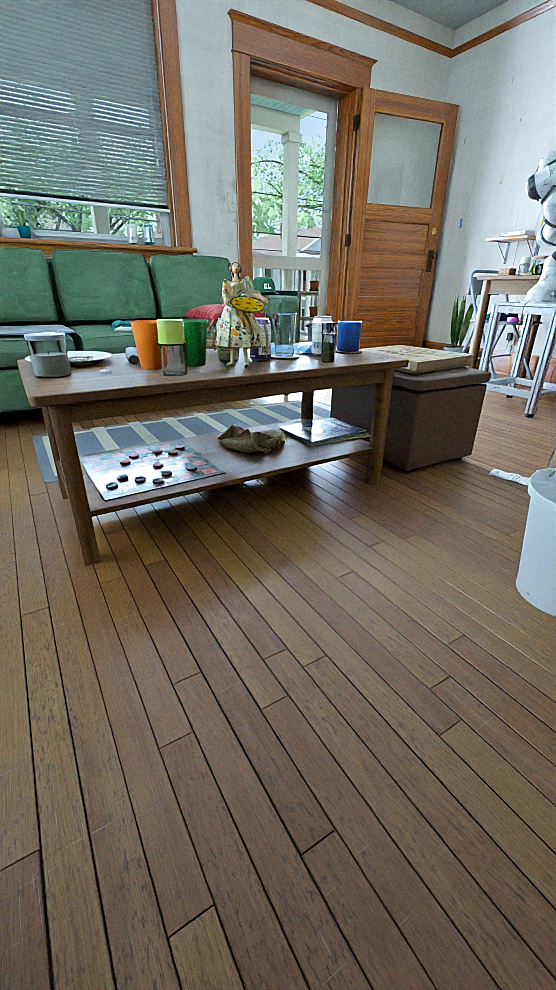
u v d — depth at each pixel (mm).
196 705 734
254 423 2240
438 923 485
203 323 1157
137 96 2558
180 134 2709
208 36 2609
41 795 602
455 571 1096
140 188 2747
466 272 3769
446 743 680
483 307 2887
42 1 2214
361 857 541
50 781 619
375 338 4002
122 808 588
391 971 451
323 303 3990
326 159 3493
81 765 641
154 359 1135
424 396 1511
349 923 484
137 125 2619
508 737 688
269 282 2715
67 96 2402
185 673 795
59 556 1133
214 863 533
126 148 2628
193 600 980
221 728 697
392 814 585
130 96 2547
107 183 2644
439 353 1717
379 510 1388
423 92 3473
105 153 2584
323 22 2905
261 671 801
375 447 1502
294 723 706
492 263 3558
